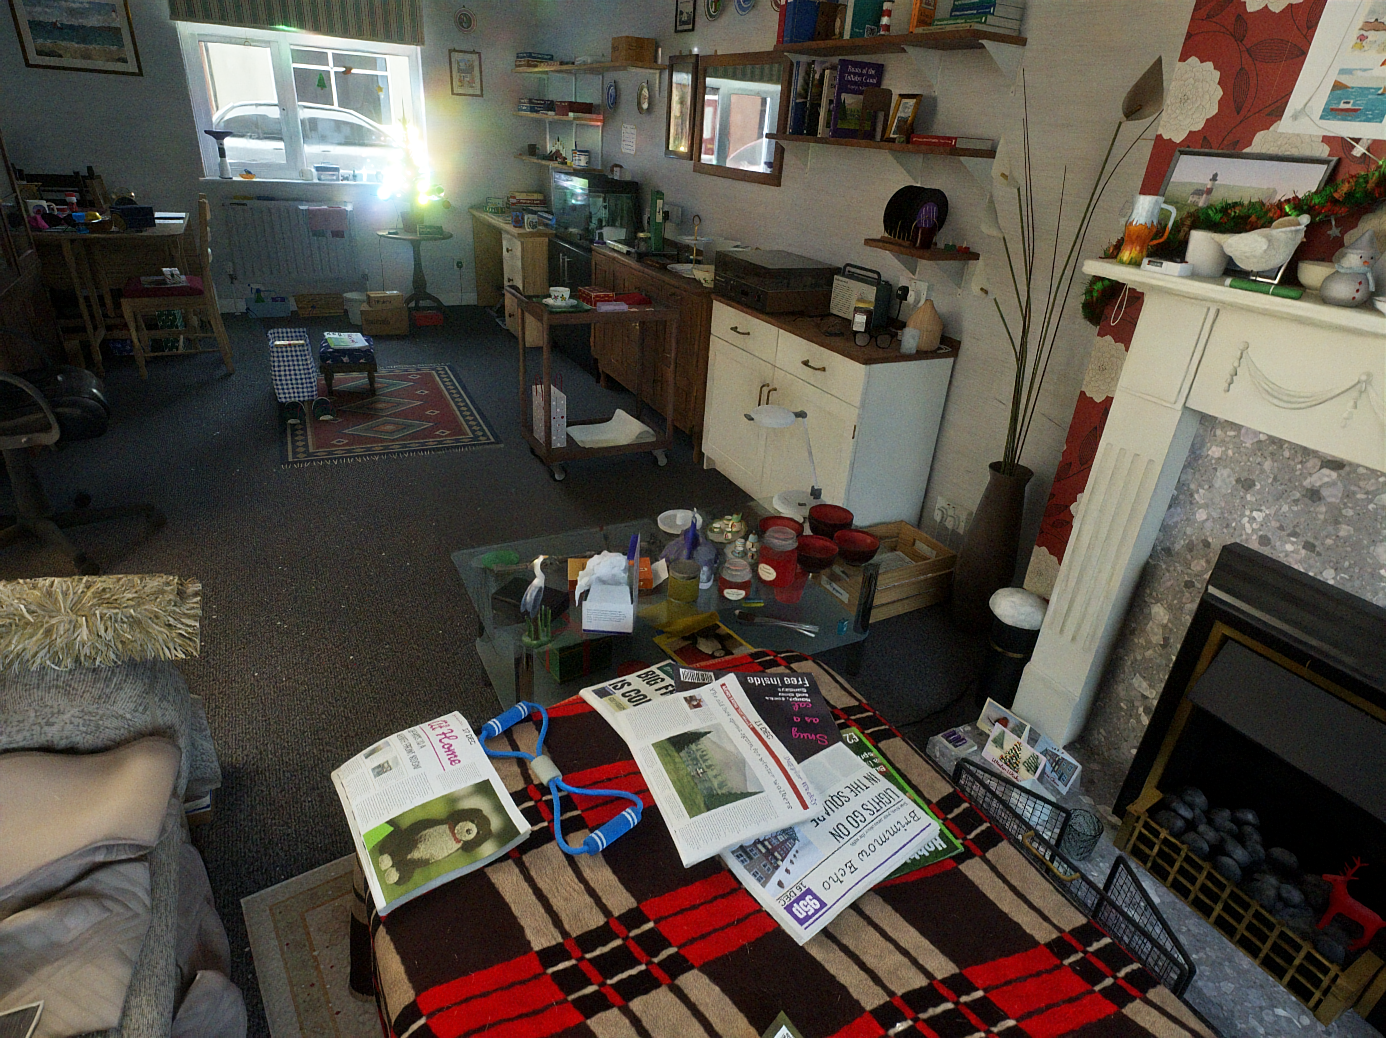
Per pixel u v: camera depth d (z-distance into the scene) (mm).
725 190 3853
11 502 2930
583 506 3230
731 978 984
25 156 4808
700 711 1361
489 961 981
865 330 2785
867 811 1199
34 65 4648
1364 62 1364
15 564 2562
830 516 2263
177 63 4949
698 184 4074
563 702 1459
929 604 2699
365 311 5285
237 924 1510
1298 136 1466
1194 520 1726
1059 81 2217
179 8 4799
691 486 3482
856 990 981
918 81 2670
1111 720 1989
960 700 2270
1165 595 1812
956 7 2345
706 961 1002
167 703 1348
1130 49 2030
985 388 2617
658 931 1034
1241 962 1528
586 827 1178
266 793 1796
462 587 2623
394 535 2906
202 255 4143
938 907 1096
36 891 1016
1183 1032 966
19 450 2511
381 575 2655
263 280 5568
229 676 2145
